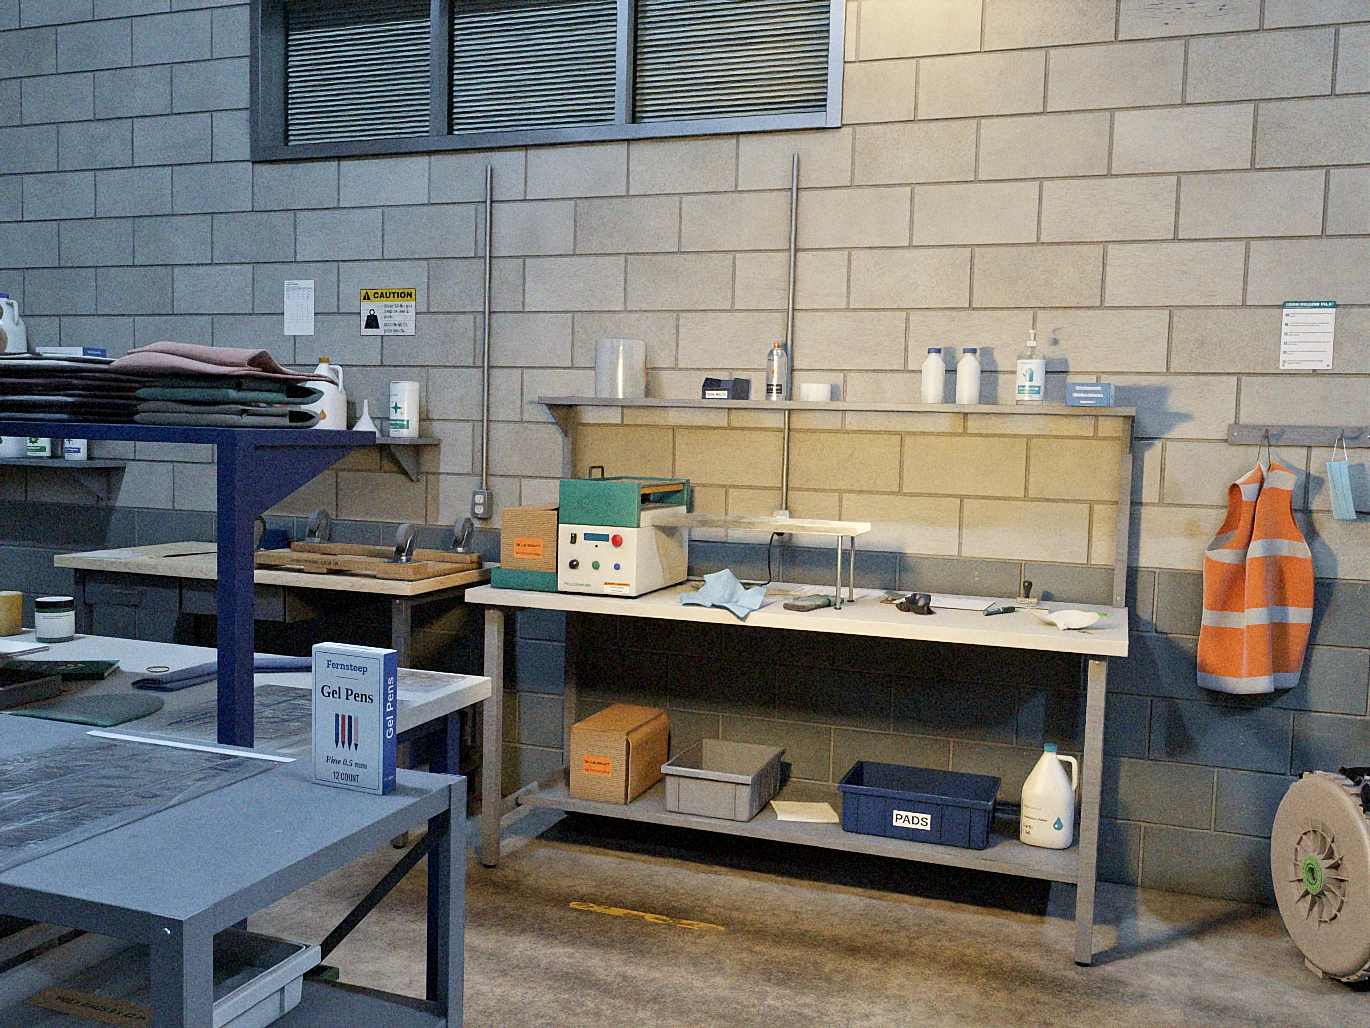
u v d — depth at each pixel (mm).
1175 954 3380
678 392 4309
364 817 1276
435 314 4627
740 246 4200
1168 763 3836
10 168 5287
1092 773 3241
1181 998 3113
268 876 1109
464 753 4502
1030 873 3469
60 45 5153
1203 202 3699
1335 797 3197
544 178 4433
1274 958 3372
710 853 4085
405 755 4033
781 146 4129
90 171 5147
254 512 1812
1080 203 3818
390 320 4688
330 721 1376
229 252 4925
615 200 4346
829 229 4091
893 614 3524
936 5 3930
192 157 4957
